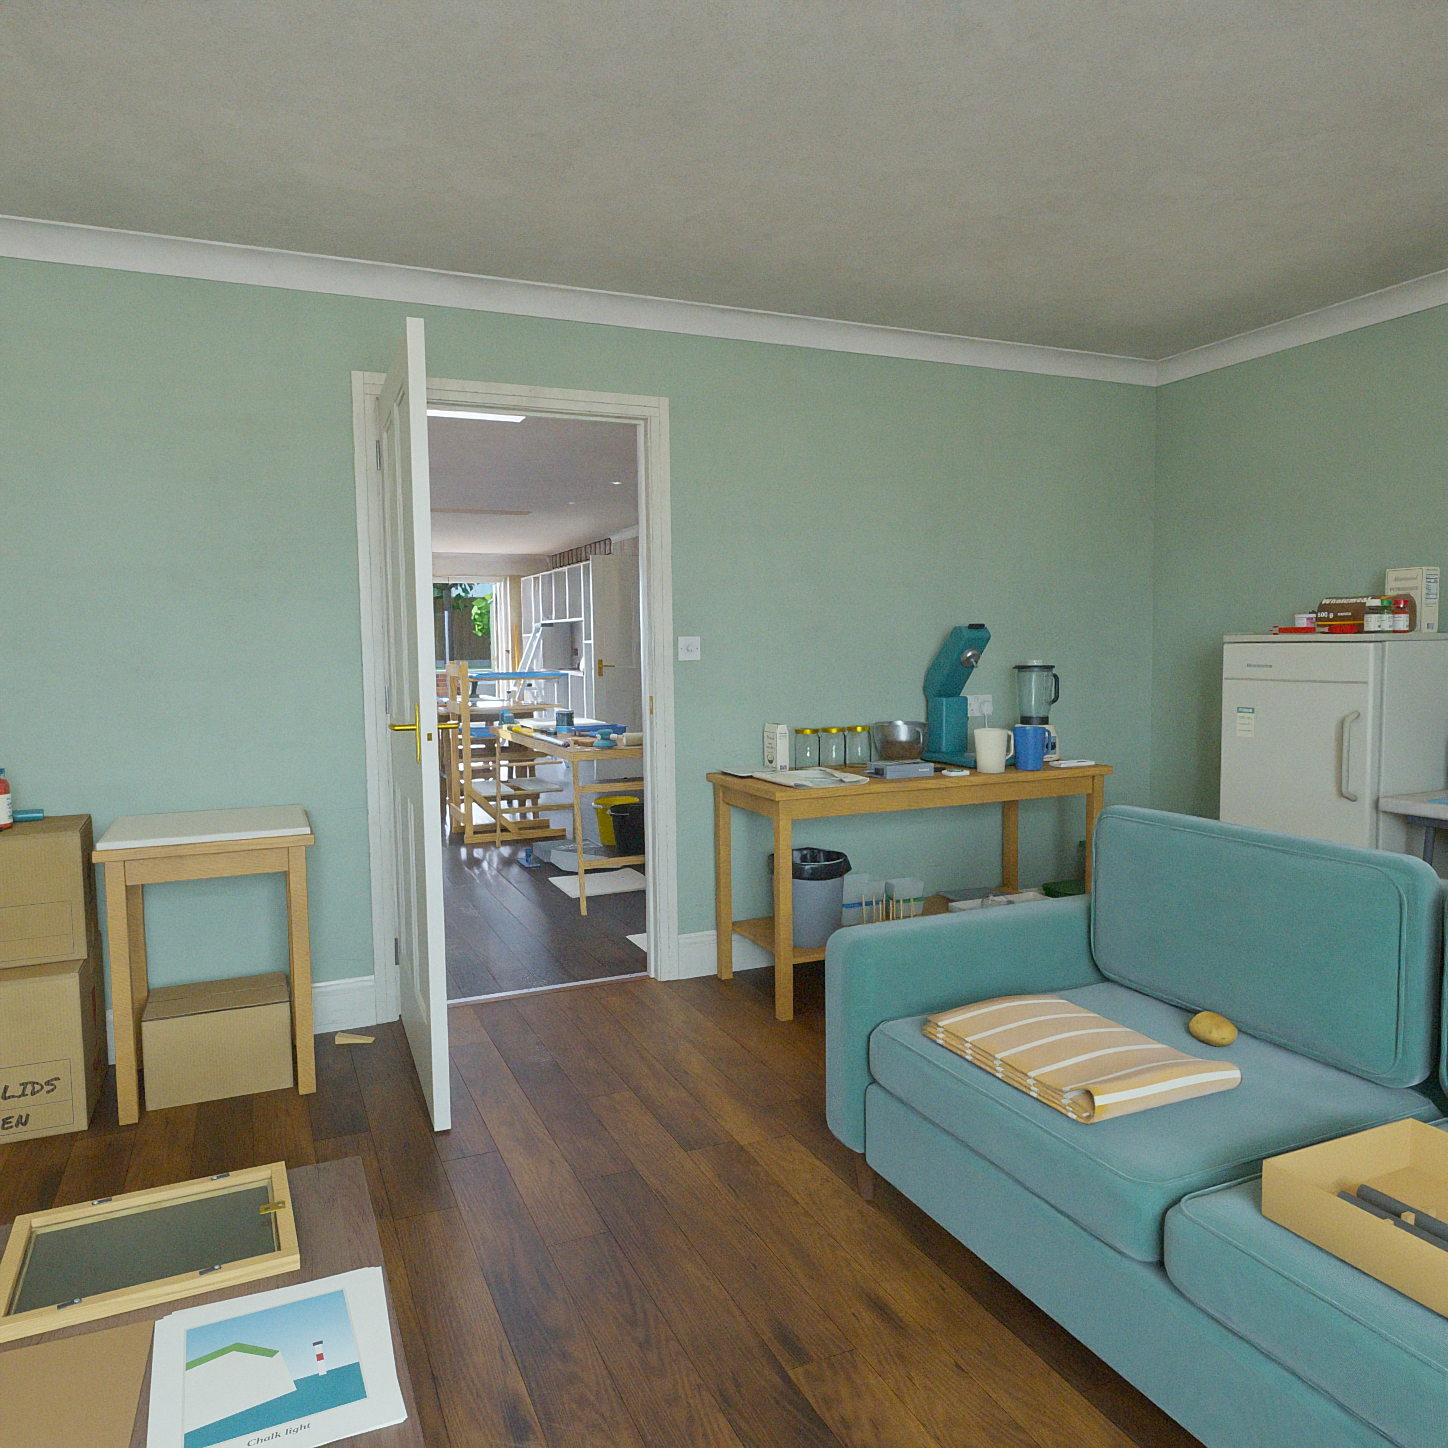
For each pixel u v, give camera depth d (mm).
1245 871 2032
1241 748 3665
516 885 5490
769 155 2603
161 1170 2538
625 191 2800
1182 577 4612
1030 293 3671
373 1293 1318
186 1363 1193
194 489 3201
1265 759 3580
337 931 3445
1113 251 3281
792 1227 2256
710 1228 2256
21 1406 1131
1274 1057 1991
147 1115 2838
